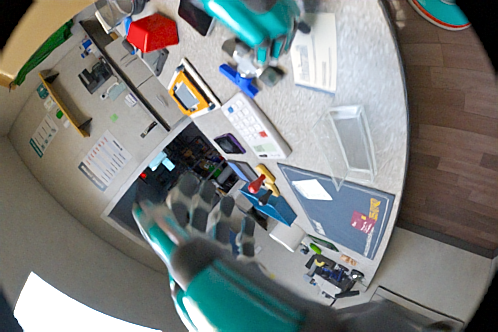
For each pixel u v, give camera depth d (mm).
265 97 235
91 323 466
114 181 1491
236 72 215
